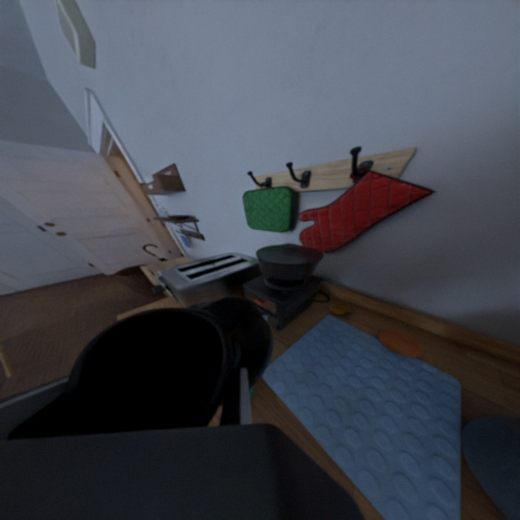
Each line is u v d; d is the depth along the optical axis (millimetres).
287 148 319
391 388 228
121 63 492
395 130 212
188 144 518
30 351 942
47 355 914
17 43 854
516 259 212
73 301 1432
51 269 1683
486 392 223
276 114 295
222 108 360
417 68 175
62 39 638
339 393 224
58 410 54
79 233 1562
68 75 819
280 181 361
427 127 194
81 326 1130
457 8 145
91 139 1248
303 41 218
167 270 365
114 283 1750
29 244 1483
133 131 721
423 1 152
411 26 163
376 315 378
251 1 227
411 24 163
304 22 207
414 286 320
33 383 770
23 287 1615
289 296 260
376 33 179
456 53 157
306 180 315
